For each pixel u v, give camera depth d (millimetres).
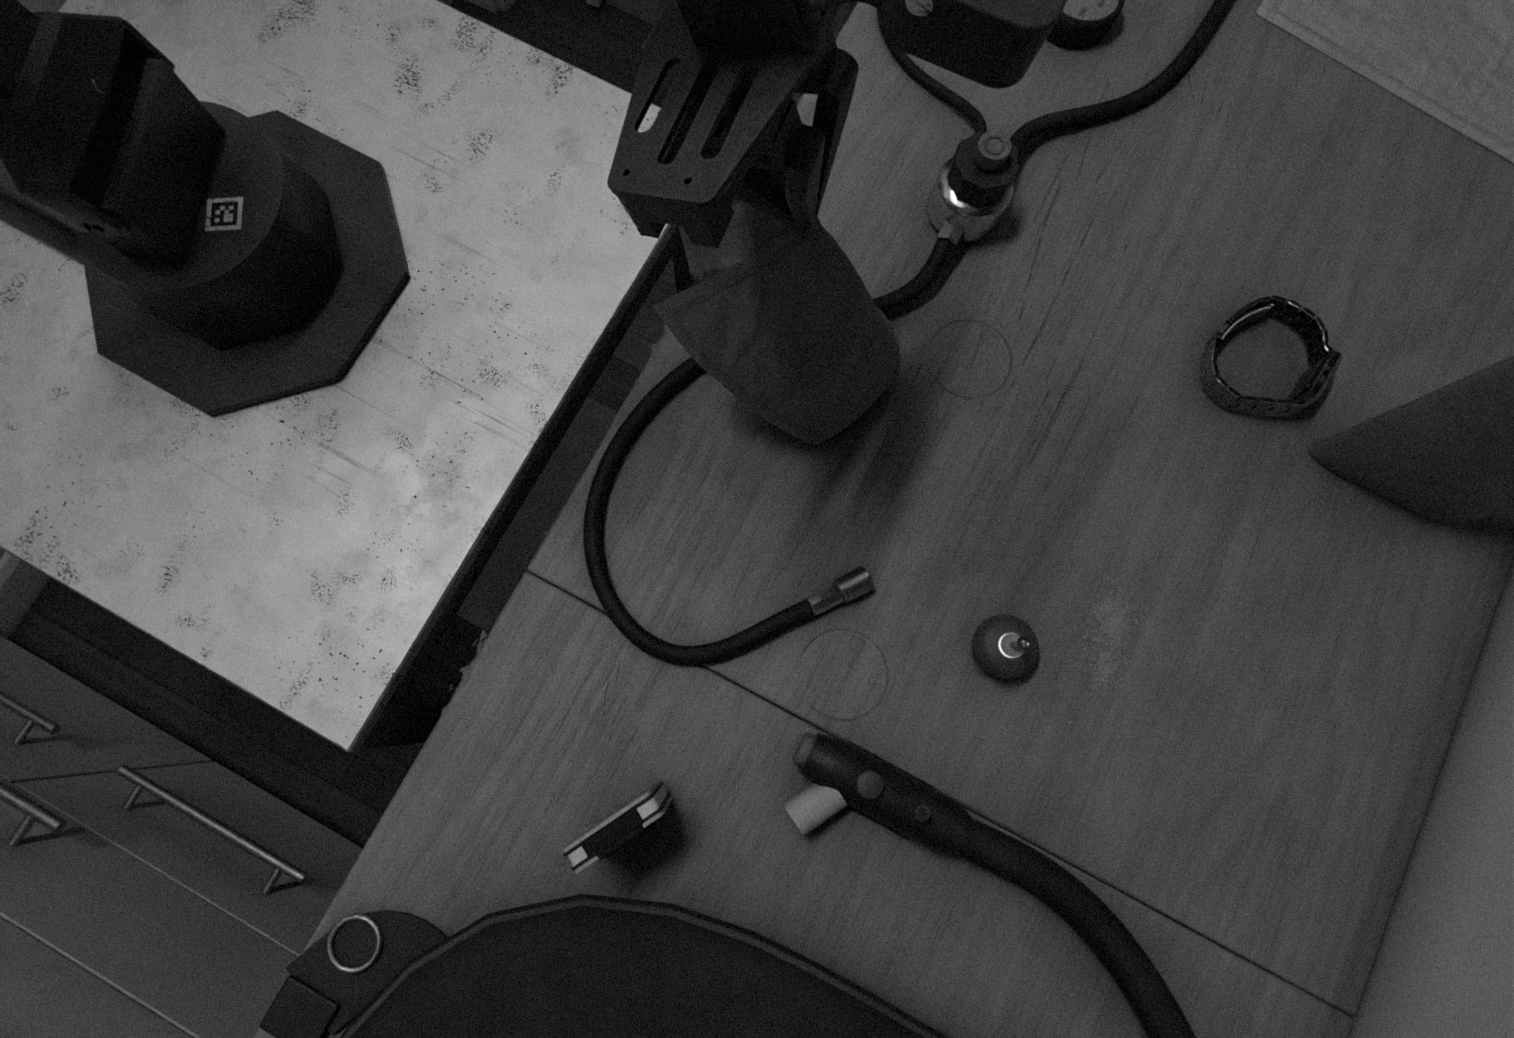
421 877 539
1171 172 642
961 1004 525
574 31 1664
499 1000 491
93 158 454
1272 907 537
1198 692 563
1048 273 625
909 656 568
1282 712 561
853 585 561
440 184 607
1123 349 613
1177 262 627
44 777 967
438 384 577
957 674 566
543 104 621
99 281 582
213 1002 740
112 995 683
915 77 652
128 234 470
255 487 562
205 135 507
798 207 359
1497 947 466
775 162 326
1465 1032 460
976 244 629
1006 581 578
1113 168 642
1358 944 532
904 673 566
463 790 550
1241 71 660
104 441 568
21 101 404
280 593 548
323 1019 514
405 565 551
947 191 593
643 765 553
